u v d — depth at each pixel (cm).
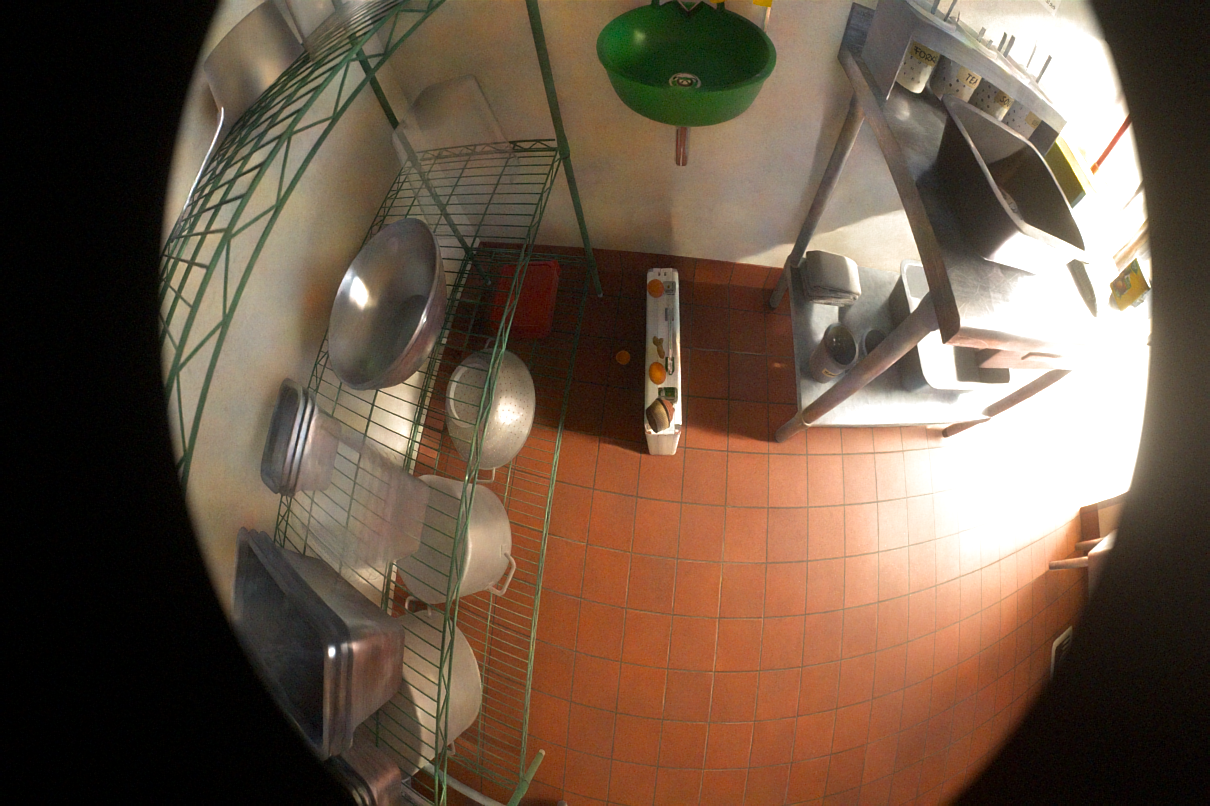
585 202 109.5
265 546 20.9
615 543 95.7
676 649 80.6
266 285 39.1
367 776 14.9
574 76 74.3
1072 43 28.1
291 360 46.3
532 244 67.1
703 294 134.1
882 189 85.5
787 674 74.1
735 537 95.5
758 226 108.2
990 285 29.7
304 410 35.6
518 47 68.0
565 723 68.6
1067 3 23.4
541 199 69.9
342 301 47.0
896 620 75.9
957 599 73.3
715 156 89.2
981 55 32.9
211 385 24.4
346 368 42.9
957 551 81.6
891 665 68.8
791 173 89.0
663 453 103.2
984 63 33.5
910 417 81.6
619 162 95.0
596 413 114.5
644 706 72.2
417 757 29.9
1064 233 26.4
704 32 54.0
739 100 40.6
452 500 61.1
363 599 31.6
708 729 67.9
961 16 41.9
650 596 88.3
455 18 60.4
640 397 116.8
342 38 24.7
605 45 45.7
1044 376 54.8
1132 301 22.2
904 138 41.5
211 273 8.8
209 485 20.6
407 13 57.0
